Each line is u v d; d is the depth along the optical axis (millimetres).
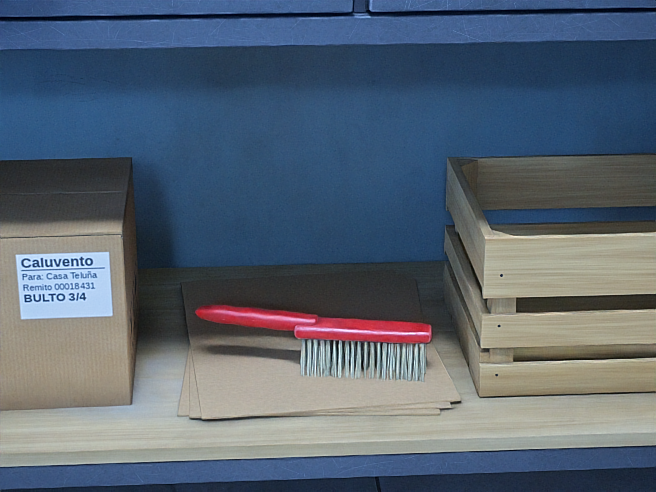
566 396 1697
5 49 1416
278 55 2014
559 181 1912
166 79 2016
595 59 2046
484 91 2053
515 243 1623
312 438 1603
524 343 1670
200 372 1736
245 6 1411
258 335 1834
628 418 1647
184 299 1941
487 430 1620
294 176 2080
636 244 1634
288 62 2019
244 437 1606
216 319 1728
